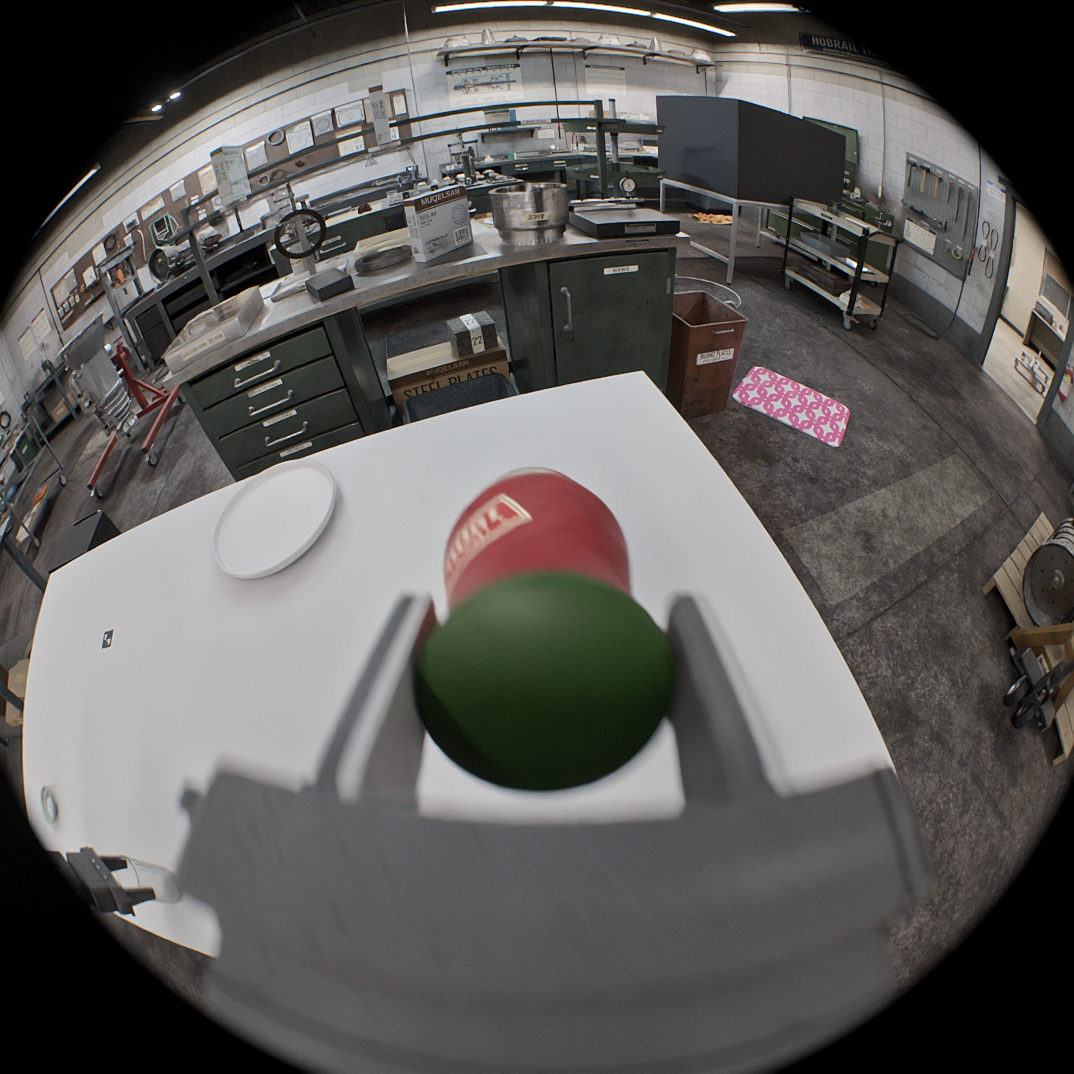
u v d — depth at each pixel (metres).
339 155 3.499
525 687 0.086
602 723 0.088
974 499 1.558
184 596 0.632
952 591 1.288
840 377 2.204
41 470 3.027
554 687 0.086
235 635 0.580
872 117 1.892
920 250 2.529
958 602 1.253
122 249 2.633
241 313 1.021
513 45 2.693
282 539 0.666
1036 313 2.580
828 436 1.857
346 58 2.394
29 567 1.029
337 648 0.562
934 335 2.692
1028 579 1.036
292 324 1.069
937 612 1.251
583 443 0.767
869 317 2.823
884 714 1.077
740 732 0.064
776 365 2.275
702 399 1.911
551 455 0.754
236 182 0.914
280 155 3.160
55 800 0.322
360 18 1.882
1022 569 1.153
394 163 3.870
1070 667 0.548
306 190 3.709
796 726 0.445
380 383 1.918
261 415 1.253
